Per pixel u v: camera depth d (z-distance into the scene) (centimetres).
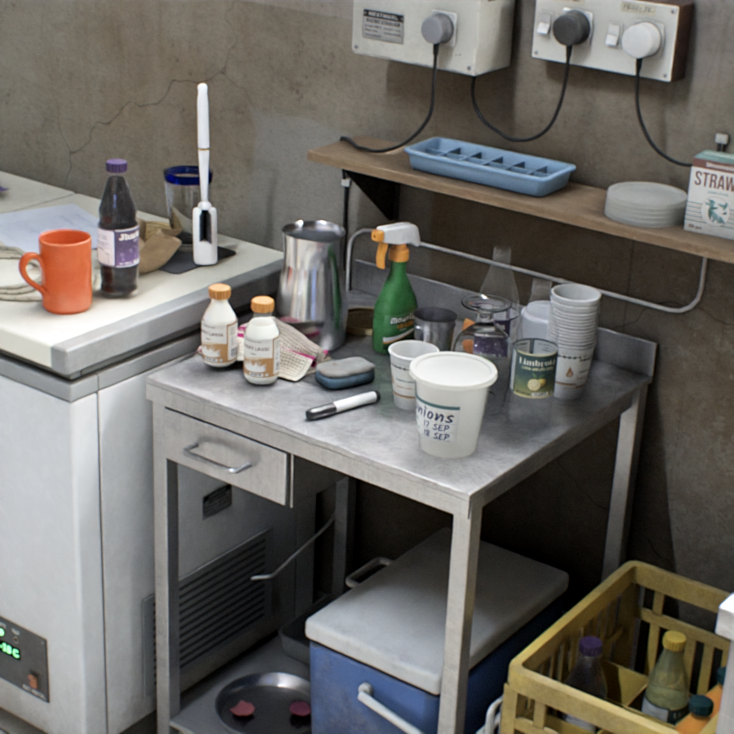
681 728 225.0
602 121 249.5
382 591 261.6
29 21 322.8
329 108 282.1
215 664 296.8
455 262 275.5
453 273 276.5
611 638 253.3
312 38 279.7
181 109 304.3
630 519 266.3
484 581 266.0
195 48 297.3
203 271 276.4
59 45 319.5
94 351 245.1
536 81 254.6
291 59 284.0
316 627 251.9
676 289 250.6
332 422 234.7
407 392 238.6
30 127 332.5
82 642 262.7
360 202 284.4
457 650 226.6
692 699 223.9
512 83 257.4
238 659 314.4
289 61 284.4
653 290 253.2
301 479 238.4
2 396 254.8
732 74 233.9
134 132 314.1
